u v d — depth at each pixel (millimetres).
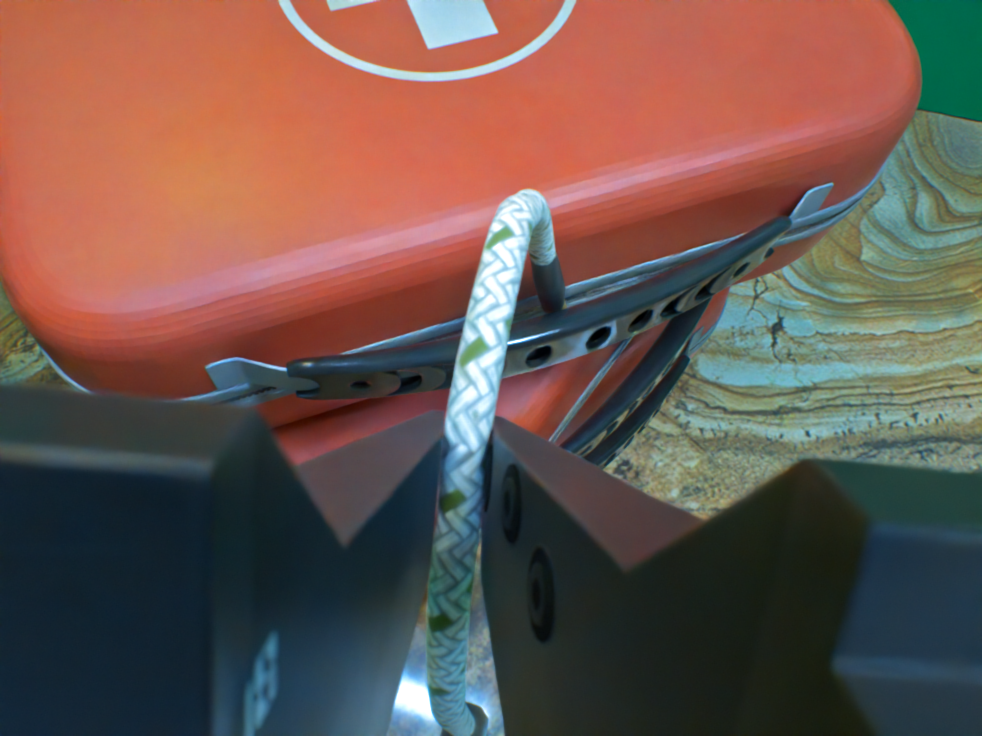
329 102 201
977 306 453
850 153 213
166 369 188
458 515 100
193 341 183
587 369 278
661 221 208
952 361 438
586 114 203
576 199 195
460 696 121
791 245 249
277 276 182
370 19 213
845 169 218
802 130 206
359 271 186
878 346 443
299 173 192
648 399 363
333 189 191
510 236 108
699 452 418
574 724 61
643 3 220
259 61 206
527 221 112
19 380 446
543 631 70
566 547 65
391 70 206
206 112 198
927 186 490
